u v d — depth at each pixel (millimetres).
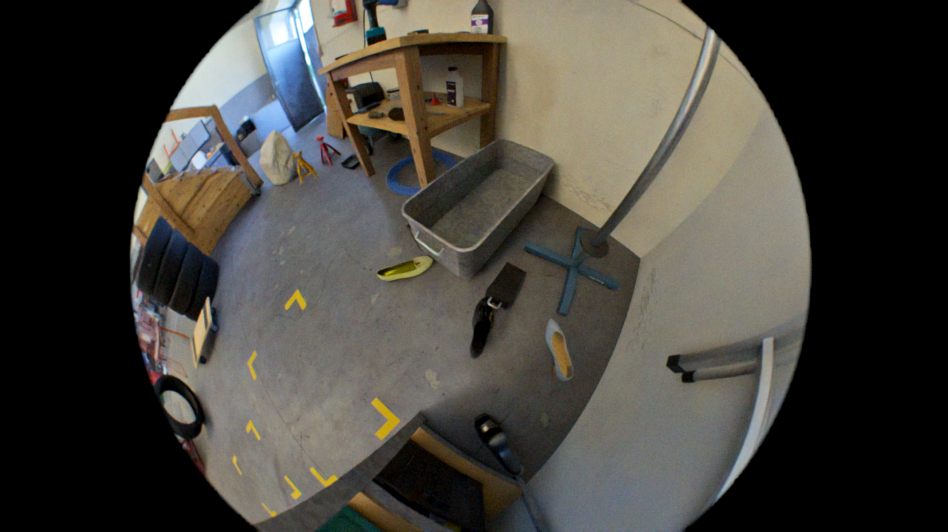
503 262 874
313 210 1063
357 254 896
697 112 223
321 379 615
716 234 315
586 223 990
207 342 541
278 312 737
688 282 413
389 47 289
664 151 268
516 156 950
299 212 1066
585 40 310
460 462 433
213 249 969
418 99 487
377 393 614
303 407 538
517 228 962
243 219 1116
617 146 595
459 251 587
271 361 612
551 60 464
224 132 526
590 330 726
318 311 755
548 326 721
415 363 677
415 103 491
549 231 957
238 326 663
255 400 484
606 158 674
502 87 697
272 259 889
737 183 198
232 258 902
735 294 185
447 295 804
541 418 575
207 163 1144
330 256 892
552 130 746
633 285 815
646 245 811
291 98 1571
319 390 590
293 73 1268
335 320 741
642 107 392
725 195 272
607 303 778
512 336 727
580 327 734
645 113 401
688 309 364
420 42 302
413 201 706
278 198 1182
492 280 835
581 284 823
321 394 583
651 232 742
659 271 638
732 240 231
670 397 256
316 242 937
